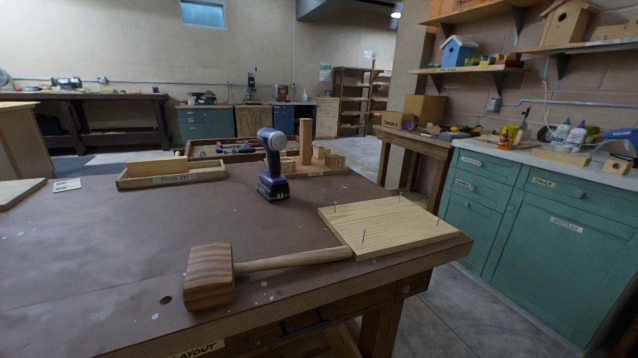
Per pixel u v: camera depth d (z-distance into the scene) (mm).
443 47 1992
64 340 357
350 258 545
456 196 1646
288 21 5065
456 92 2184
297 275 492
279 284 469
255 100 5162
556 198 1163
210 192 850
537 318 1298
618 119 1345
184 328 380
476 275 1583
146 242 578
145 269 495
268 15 4889
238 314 412
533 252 1281
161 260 522
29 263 502
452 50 2000
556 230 1182
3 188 789
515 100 1779
